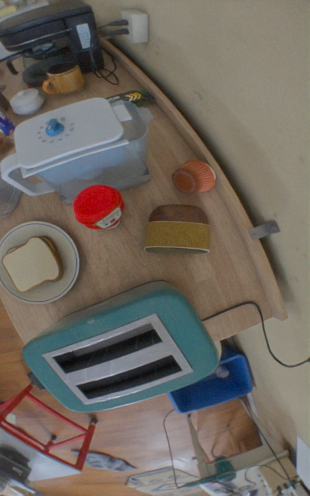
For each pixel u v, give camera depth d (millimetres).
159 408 1314
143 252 489
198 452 848
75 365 317
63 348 297
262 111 261
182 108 492
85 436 1069
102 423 1309
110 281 487
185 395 1208
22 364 1331
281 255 438
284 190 334
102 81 508
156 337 325
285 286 467
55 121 251
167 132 499
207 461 953
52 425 1307
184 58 311
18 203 494
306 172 260
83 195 339
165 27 251
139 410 1314
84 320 306
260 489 543
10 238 477
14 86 512
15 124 504
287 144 262
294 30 88
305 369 453
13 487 575
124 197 493
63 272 479
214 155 504
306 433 449
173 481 1255
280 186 339
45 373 296
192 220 437
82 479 1266
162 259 488
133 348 315
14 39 254
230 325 482
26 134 269
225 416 1305
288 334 519
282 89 190
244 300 483
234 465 632
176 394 1190
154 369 335
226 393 1096
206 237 434
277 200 368
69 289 466
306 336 425
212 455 1215
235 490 548
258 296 484
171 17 207
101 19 408
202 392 1189
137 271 487
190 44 255
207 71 293
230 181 504
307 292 384
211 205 491
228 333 481
